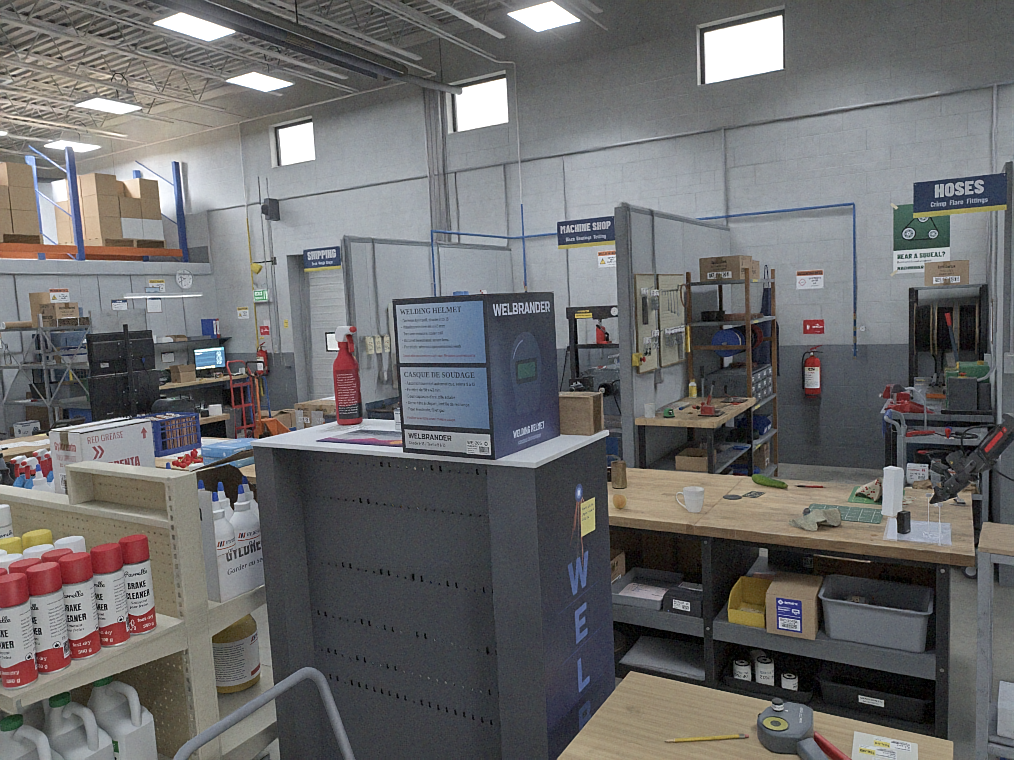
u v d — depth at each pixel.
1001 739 2.537
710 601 3.216
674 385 6.212
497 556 1.594
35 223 9.933
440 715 1.839
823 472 7.211
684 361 6.435
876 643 2.921
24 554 1.797
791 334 7.485
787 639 3.071
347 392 2.105
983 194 4.176
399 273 7.199
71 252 10.356
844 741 1.468
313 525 1.990
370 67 7.677
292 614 1.976
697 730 1.530
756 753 1.444
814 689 3.201
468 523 1.731
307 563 2.018
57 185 11.097
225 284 11.629
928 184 4.304
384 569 1.879
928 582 3.380
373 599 1.910
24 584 1.623
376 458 1.851
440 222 9.412
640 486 3.886
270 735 2.182
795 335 7.467
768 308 7.471
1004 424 2.572
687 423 5.206
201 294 11.395
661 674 3.404
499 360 1.565
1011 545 2.481
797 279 7.396
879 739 1.464
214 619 2.014
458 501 1.738
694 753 1.454
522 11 6.881
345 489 1.916
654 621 3.362
